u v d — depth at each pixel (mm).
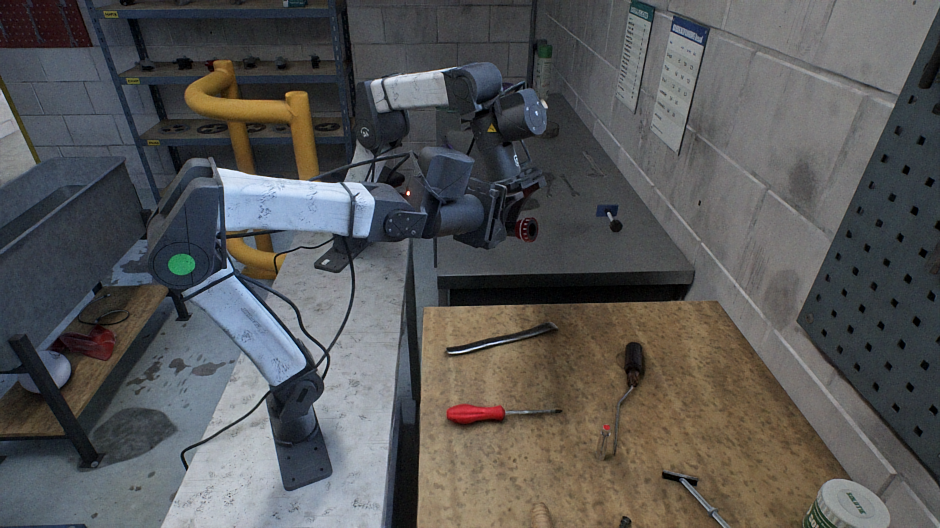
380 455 793
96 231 1936
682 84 1301
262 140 3200
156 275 558
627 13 1679
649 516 736
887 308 694
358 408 870
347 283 1173
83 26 3155
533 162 1833
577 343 1040
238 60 3314
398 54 3328
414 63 3362
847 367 765
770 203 972
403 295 1137
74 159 2117
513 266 1275
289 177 3635
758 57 999
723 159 1130
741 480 783
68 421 1719
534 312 1124
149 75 2988
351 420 849
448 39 3289
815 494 764
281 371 714
